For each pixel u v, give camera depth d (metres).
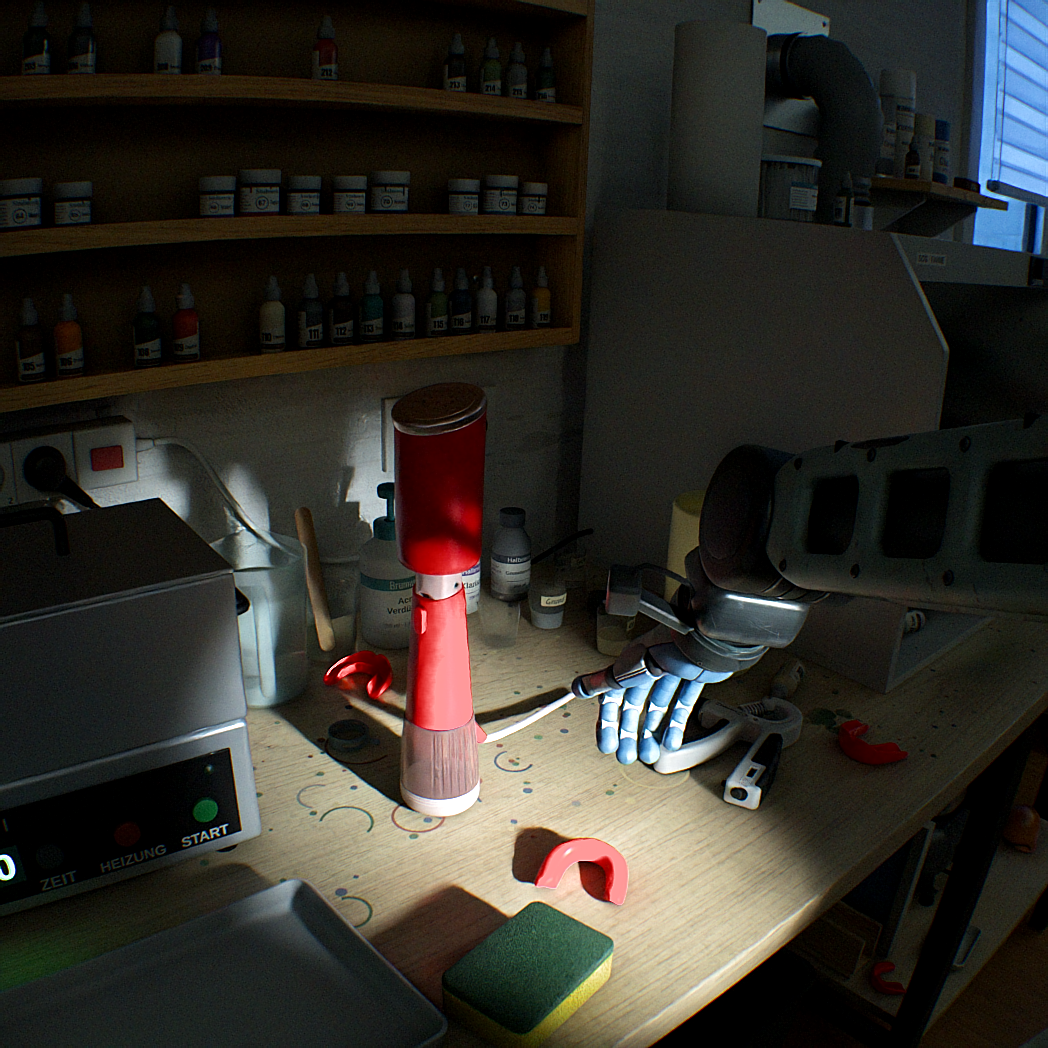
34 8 0.617
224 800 0.605
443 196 0.990
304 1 0.812
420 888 0.617
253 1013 0.489
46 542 0.588
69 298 0.724
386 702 0.857
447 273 1.024
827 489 0.425
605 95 1.103
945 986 1.225
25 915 0.539
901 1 1.476
